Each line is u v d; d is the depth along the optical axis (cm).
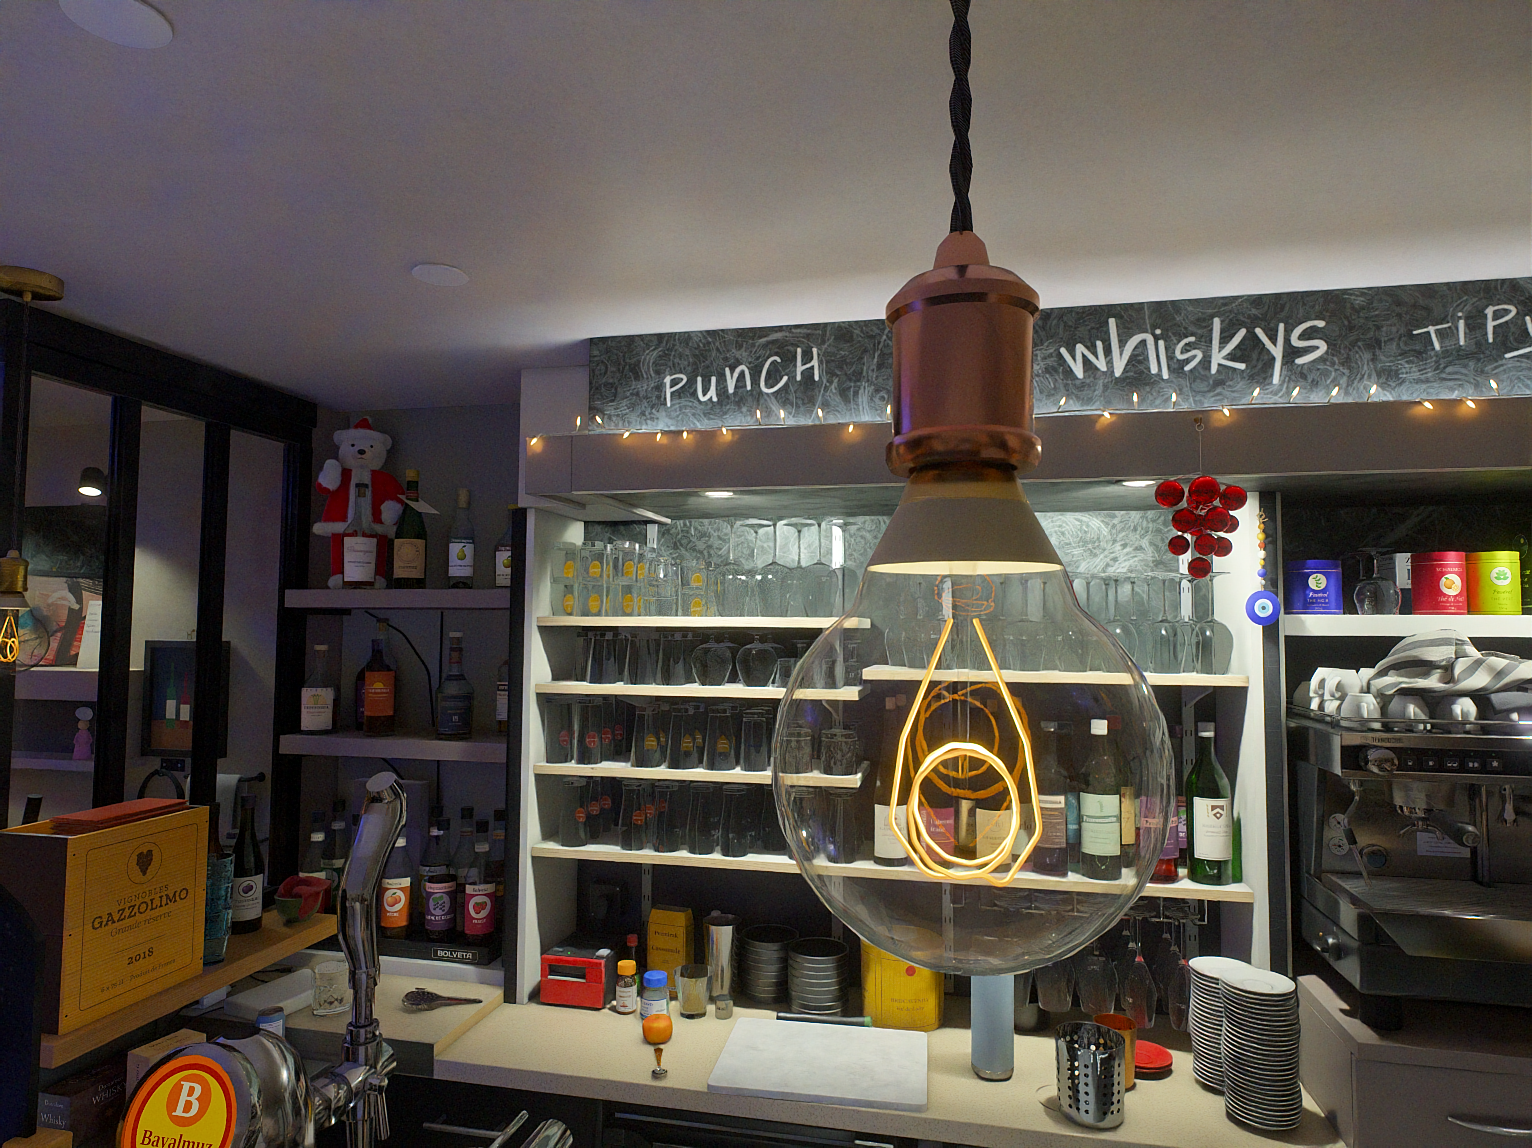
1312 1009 168.7
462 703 224.6
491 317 179.8
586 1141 177.8
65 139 114.6
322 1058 188.0
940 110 106.9
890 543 26.0
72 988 158.7
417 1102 185.8
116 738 188.4
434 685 249.5
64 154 118.3
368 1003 74.5
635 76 100.7
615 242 144.3
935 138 113.0
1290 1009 158.7
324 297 169.5
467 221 137.1
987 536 24.7
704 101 105.4
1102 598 213.6
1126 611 212.3
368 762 252.4
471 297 168.9
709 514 225.9
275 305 173.9
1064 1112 161.8
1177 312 167.0
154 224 138.9
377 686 229.7
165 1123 58.0
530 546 214.7
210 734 211.7
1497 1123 145.1
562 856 210.6
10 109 108.0
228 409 217.0
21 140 114.9
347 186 126.4
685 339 187.1
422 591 225.1
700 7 89.4
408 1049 184.1
